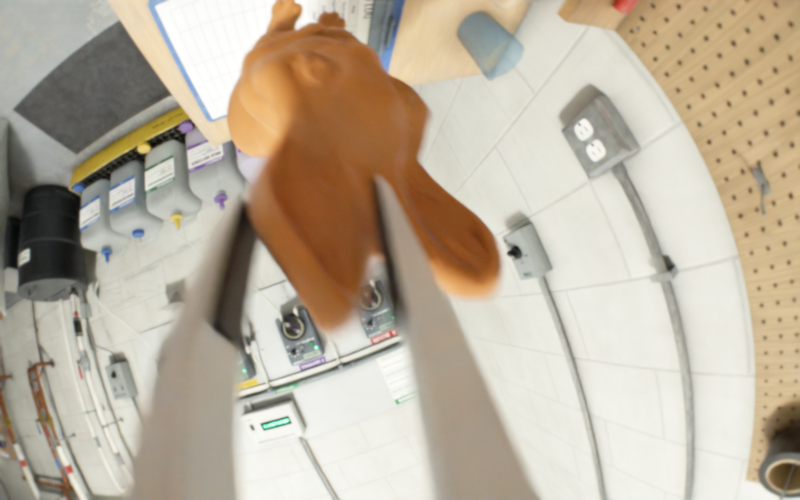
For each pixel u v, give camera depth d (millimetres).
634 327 388
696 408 234
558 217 537
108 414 1009
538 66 428
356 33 338
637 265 364
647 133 281
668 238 293
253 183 61
